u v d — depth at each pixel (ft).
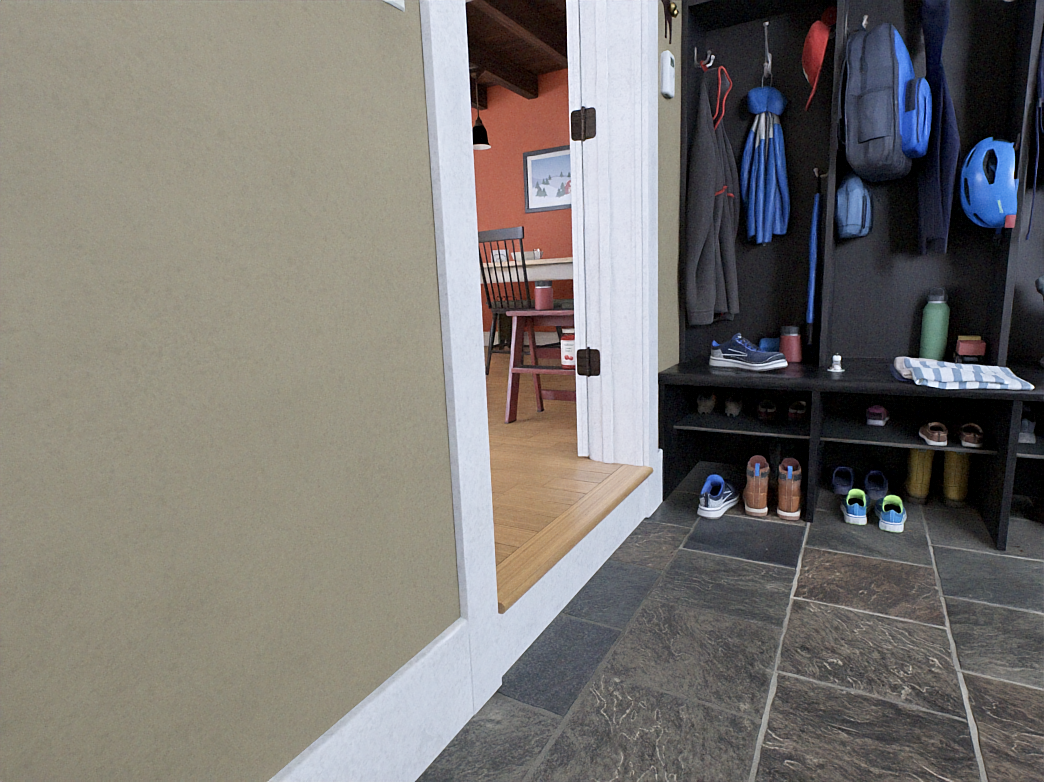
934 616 4.331
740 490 7.050
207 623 2.076
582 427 6.503
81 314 1.689
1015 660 3.815
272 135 2.192
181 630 1.996
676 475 7.191
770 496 6.618
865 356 7.016
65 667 1.703
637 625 4.378
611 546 5.500
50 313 1.624
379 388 2.756
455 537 3.349
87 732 1.763
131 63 1.766
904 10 6.263
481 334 3.351
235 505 2.145
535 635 4.243
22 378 1.578
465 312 3.205
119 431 1.793
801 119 6.903
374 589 2.801
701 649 4.064
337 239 2.488
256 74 2.122
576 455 6.740
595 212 6.001
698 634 4.234
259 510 2.233
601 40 5.626
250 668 2.237
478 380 3.350
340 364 2.541
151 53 1.813
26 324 1.579
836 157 6.063
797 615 4.418
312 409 2.424
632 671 3.868
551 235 17.993
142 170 1.809
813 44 6.012
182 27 1.889
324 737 2.552
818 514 6.250
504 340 18.430
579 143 5.946
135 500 1.844
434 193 2.994
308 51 2.310
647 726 3.381
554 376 12.571
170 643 1.965
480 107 18.050
